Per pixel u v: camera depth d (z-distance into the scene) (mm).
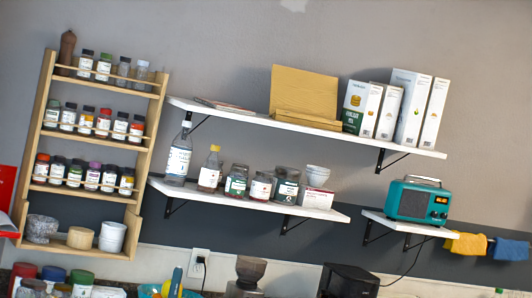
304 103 3986
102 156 3833
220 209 4067
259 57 4020
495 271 4677
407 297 4346
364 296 4028
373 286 4039
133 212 3827
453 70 4395
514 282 4733
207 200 3743
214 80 3960
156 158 3921
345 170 4266
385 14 4213
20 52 3644
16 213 3664
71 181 3697
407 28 4266
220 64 3959
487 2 4404
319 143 4194
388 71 4266
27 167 3630
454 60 4388
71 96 3746
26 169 3638
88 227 3860
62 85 3726
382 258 4417
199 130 3972
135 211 3812
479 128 4502
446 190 4260
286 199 3942
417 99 4072
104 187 3781
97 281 3897
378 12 4198
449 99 4412
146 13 3805
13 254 3762
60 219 3811
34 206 3762
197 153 3985
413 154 4388
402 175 4384
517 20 4483
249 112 3782
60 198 3796
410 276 4492
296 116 3907
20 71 3656
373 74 4240
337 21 4130
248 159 4078
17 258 3771
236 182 3818
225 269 4122
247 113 3779
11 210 3731
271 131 4097
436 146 4428
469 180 4530
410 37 4280
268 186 3873
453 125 4444
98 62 3707
